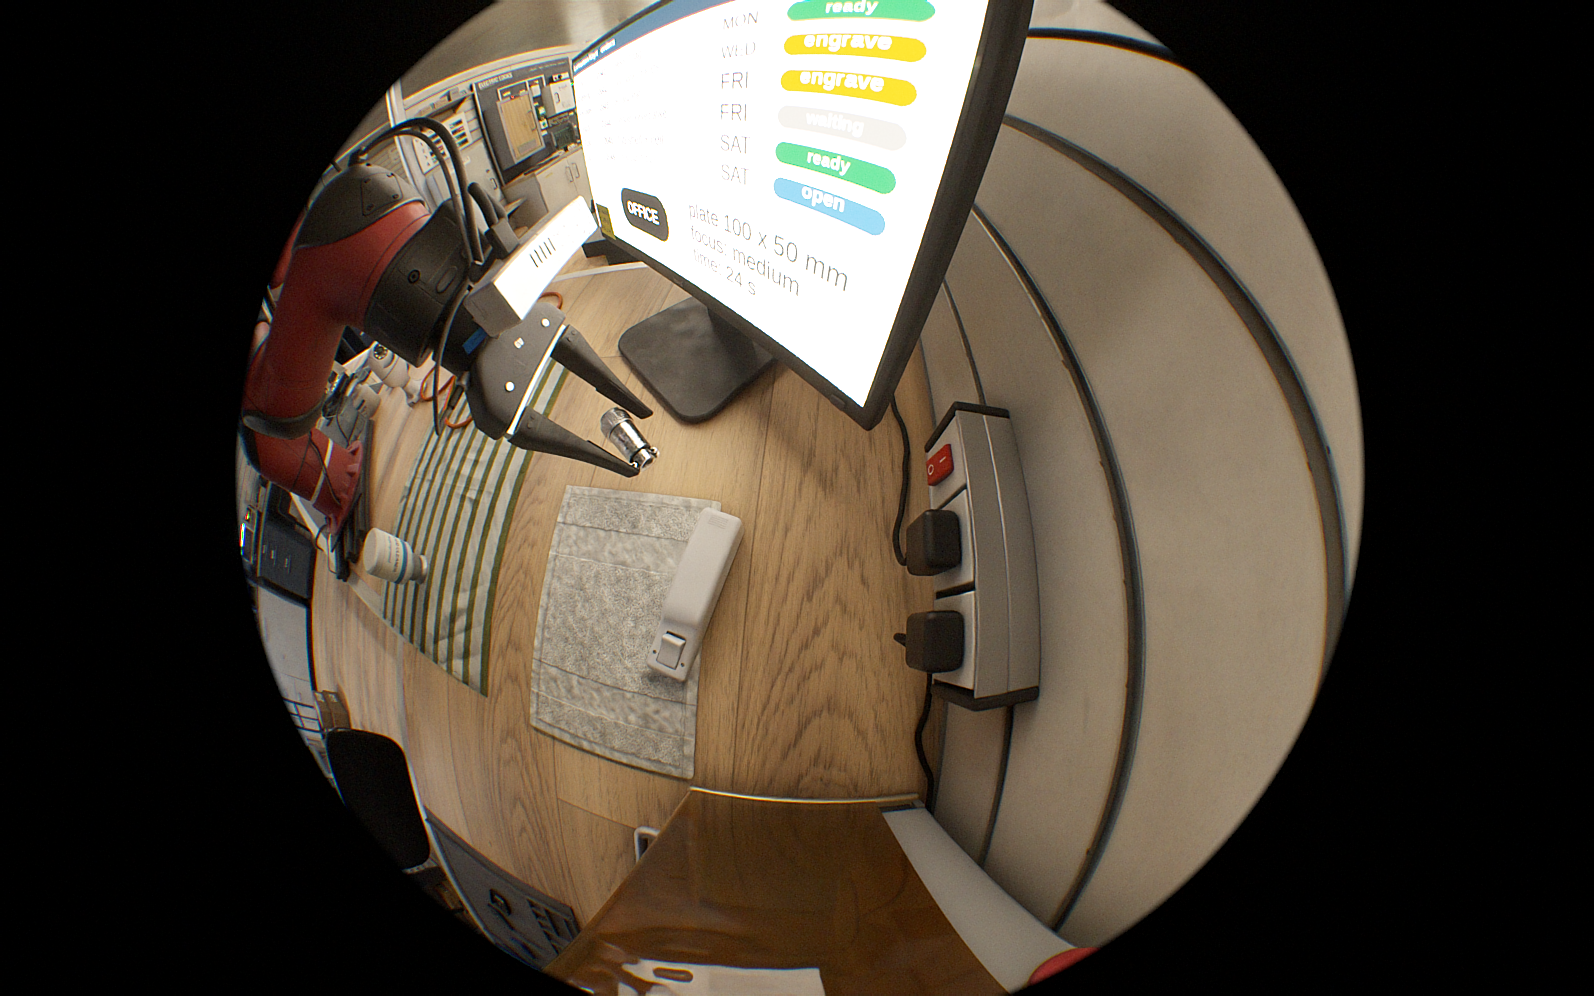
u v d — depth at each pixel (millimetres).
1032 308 175
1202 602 55
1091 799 64
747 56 83
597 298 458
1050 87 73
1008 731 154
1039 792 99
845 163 114
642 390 376
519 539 293
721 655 264
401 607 229
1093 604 116
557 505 312
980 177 90
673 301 447
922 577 297
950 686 174
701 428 355
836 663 264
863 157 107
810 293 193
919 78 62
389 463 319
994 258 214
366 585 224
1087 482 133
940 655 158
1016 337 198
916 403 378
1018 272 187
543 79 792
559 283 488
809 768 222
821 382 246
